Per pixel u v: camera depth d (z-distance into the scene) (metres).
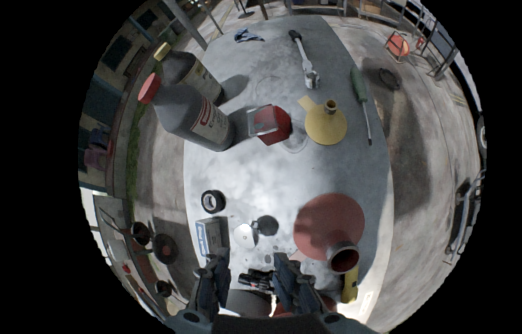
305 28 0.381
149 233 1.162
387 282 0.650
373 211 0.250
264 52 0.377
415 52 0.989
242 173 0.313
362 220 0.236
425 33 1.034
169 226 1.137
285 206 0.286
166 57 0.162
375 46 1.134
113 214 0.910
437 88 0.872
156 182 1.275
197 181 0.330
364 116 0.291
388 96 1.008
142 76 1.848
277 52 0.368
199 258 0.290
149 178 1.321
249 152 0.320
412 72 0.991
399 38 0.745
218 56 0.418
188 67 0.210
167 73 0.189
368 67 1.093
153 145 1.401
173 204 1.170
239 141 0.329
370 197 0.258
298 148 0.303
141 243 0.912
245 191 0.305
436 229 0.624
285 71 0.347
